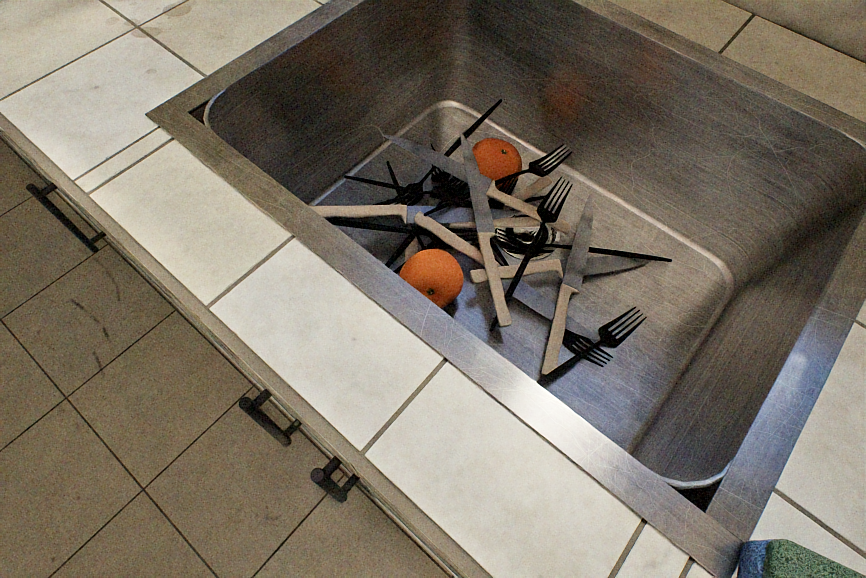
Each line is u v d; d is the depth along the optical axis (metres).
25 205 1.414
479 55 0.659
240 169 0.408
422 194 0.621
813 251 0.447
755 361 0.386
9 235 1.365
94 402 1.153
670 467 0.387
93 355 1.207
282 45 0.484
